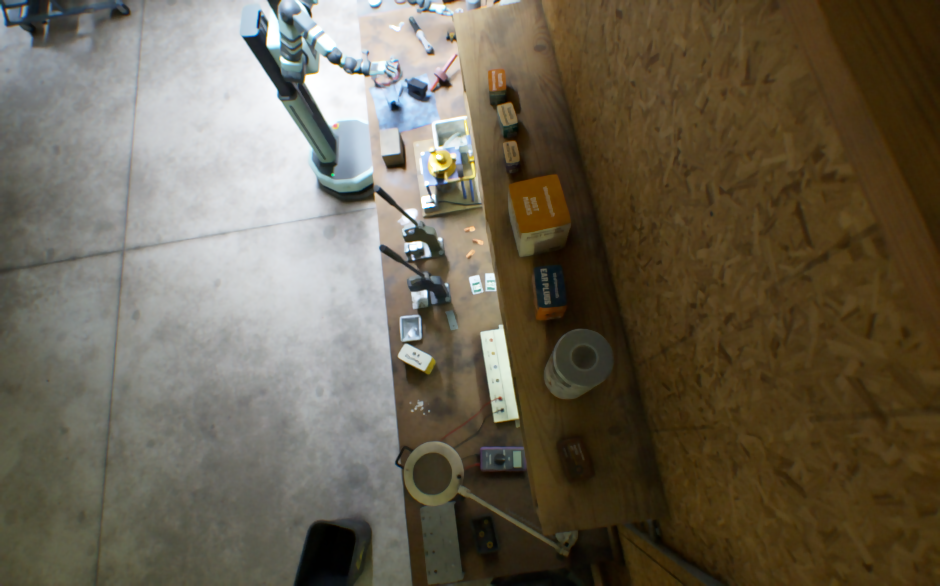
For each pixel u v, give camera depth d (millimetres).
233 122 3483
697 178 666
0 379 3026
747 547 695
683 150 694
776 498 596
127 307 3108
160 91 3619
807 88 433
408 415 1873
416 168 2199
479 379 1893
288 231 3184
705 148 631
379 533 2596
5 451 2886
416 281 1816
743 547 708
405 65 2379
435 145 2055
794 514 563
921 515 385
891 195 361
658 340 926
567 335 878
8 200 3428
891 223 365
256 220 3227
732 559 753
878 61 381
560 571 2068
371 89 2348
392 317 1996
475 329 1954
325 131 2859
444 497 1451
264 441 2788
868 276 399
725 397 688
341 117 3424
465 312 1979
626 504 1042
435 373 1913
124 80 3678
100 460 2827
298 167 3327
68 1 3977
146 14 3866
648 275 923
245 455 2772
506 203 1278
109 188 3393
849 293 423
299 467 2730
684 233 735
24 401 2971
